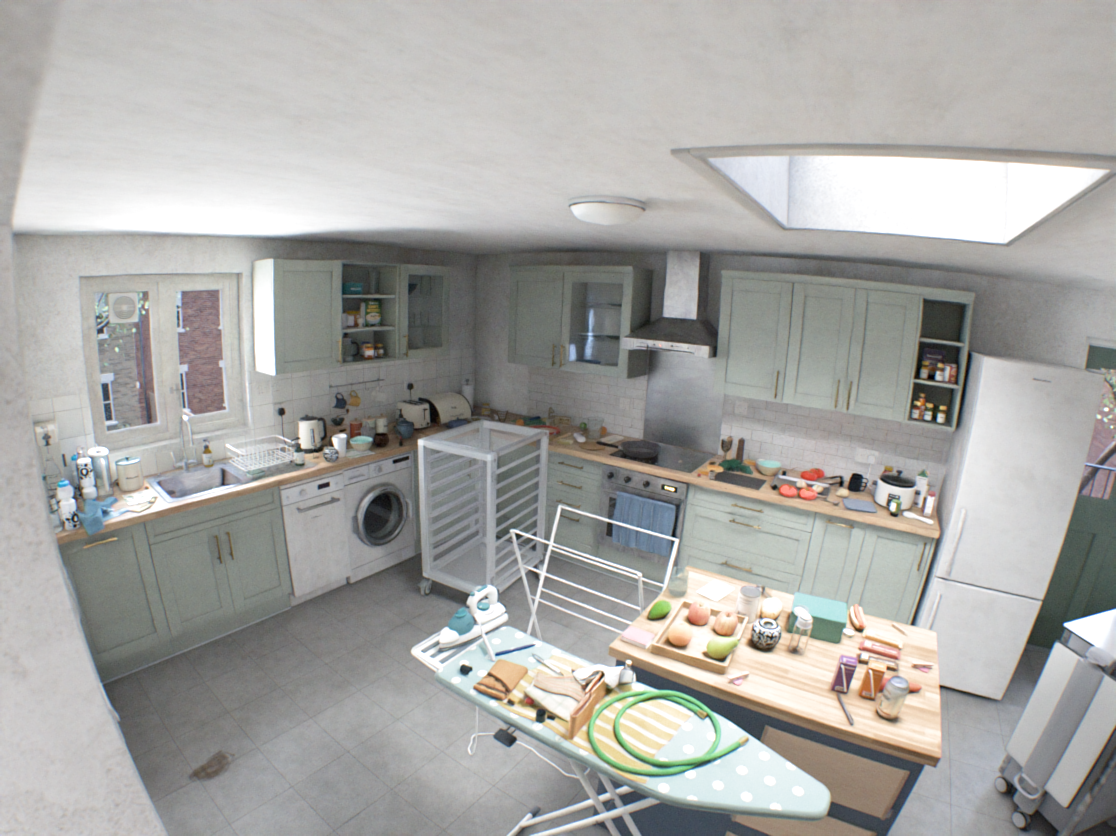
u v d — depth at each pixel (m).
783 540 2.921
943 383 2.484
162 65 0.604
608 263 3.947
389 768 1.960
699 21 0.544
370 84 0.782
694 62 0.664
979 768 1.767
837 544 2.729
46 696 0.501
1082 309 2.156
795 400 2.995
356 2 0.515
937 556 2.381
